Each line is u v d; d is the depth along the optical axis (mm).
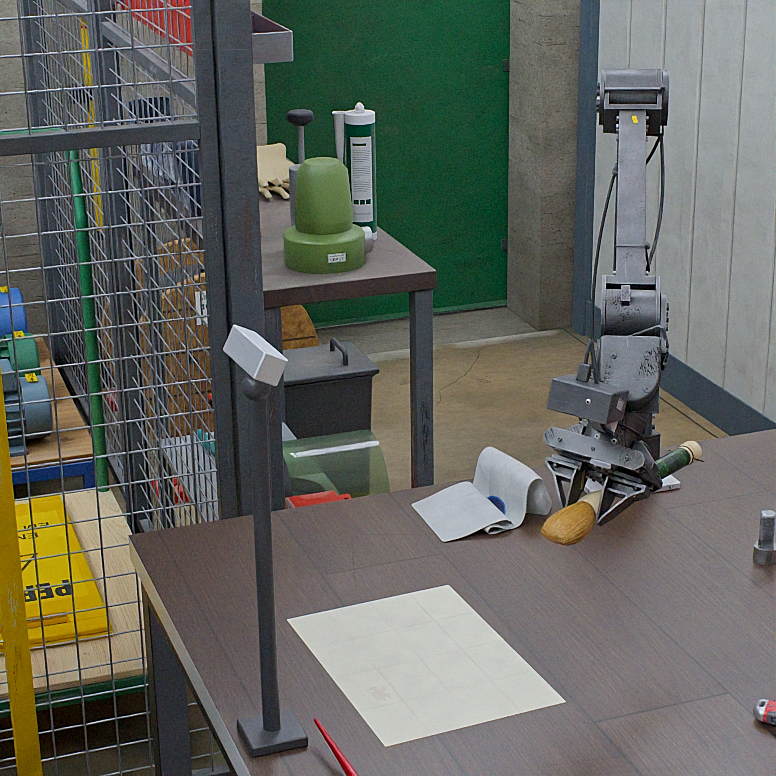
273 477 2675
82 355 4298
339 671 1867
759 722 1757
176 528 2219
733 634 1931
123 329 3522
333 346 3860
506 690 1824
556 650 1903
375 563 2114
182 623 1977
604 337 1707
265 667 1706
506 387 4747
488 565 2104
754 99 4085
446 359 4973
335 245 2621
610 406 1644
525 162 5123
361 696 1817
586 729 1749
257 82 4641
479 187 5294
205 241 2447
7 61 4401
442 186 5251
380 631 1950
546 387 4741
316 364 3786
